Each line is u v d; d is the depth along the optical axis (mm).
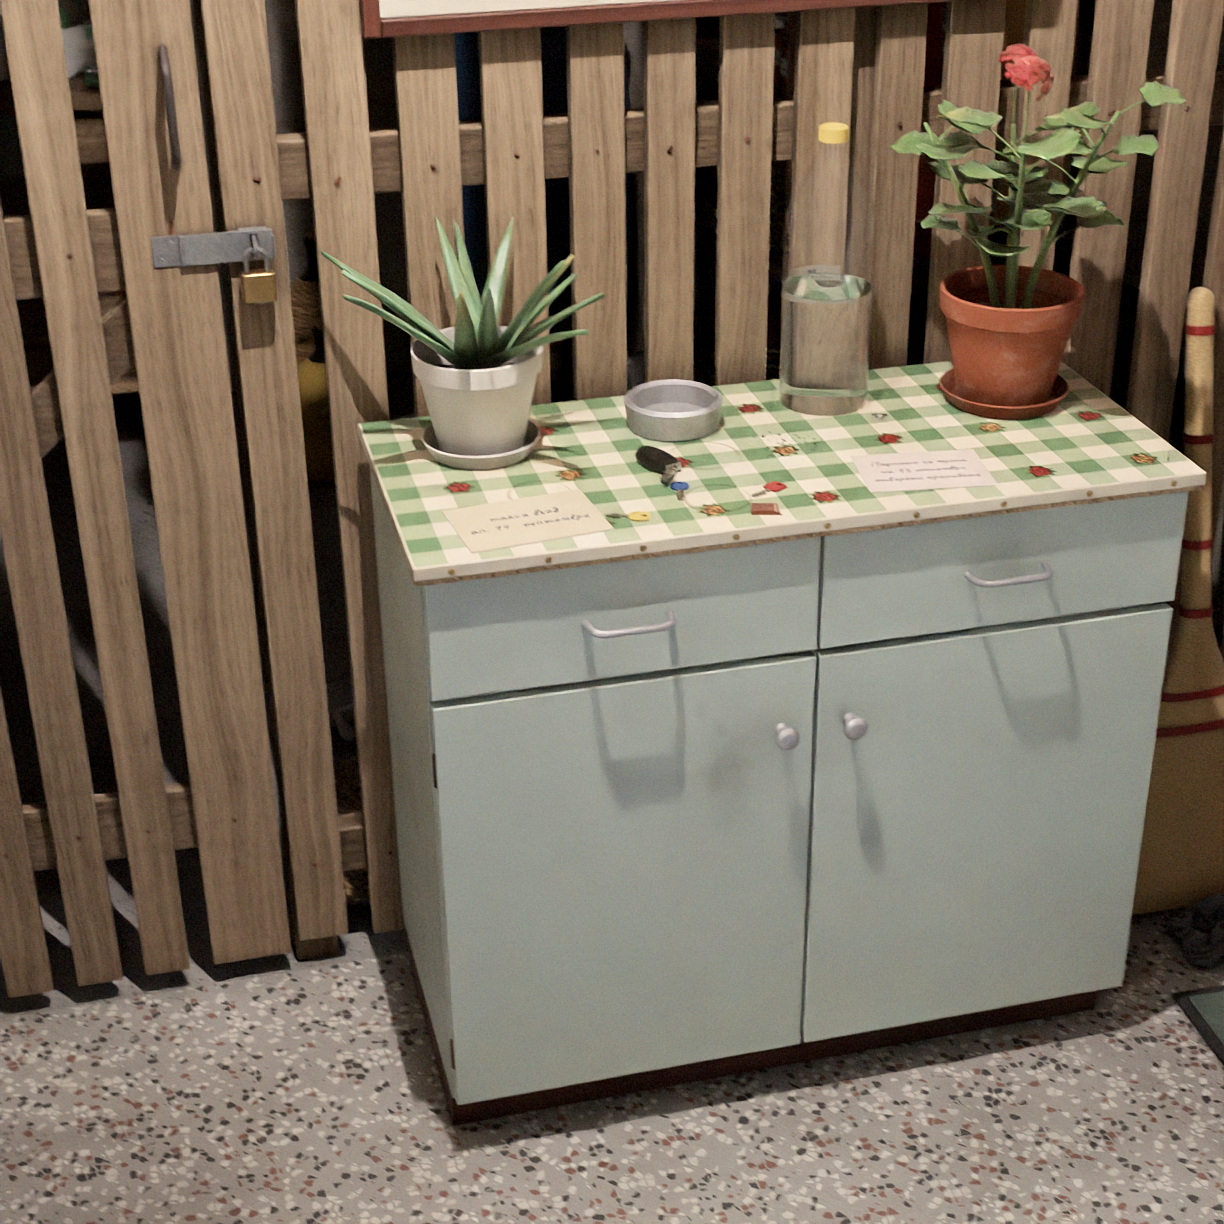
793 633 2267
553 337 2202
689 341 2548
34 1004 2777
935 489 2261
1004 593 2314
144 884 2706
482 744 2231
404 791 2575
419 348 2343
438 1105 2585
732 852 2386
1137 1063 2640
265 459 2477
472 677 2189
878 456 2345
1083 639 2373
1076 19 2560
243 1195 2446
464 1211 2418
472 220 4273
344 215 2363
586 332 2167
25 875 2654
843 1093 2596
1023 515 2272
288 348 2420
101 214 2308
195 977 2826
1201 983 2787
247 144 2297
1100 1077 2617
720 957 2456
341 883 2789
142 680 2567
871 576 2258
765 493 2254
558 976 2406
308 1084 2623
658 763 2301
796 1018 2532
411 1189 2452
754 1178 2461
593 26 2334
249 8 2230
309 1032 2716
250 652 2587
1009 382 2422
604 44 2347
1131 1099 2579
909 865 2464
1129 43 2513
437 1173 2476
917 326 3503
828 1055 2656
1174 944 2866
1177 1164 2474
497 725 2224
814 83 2435
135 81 2231
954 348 2450
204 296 2361
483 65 2323
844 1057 2658
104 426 2402
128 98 2238
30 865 2650
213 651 2573
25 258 2309
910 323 3499
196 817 2678
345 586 2584
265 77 2268
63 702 2553
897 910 2492
